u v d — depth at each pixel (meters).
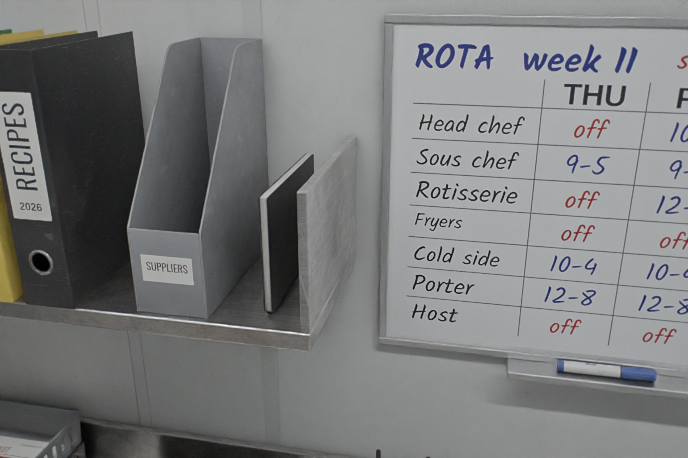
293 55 0.955
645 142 0.882
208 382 1.197
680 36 0.829
